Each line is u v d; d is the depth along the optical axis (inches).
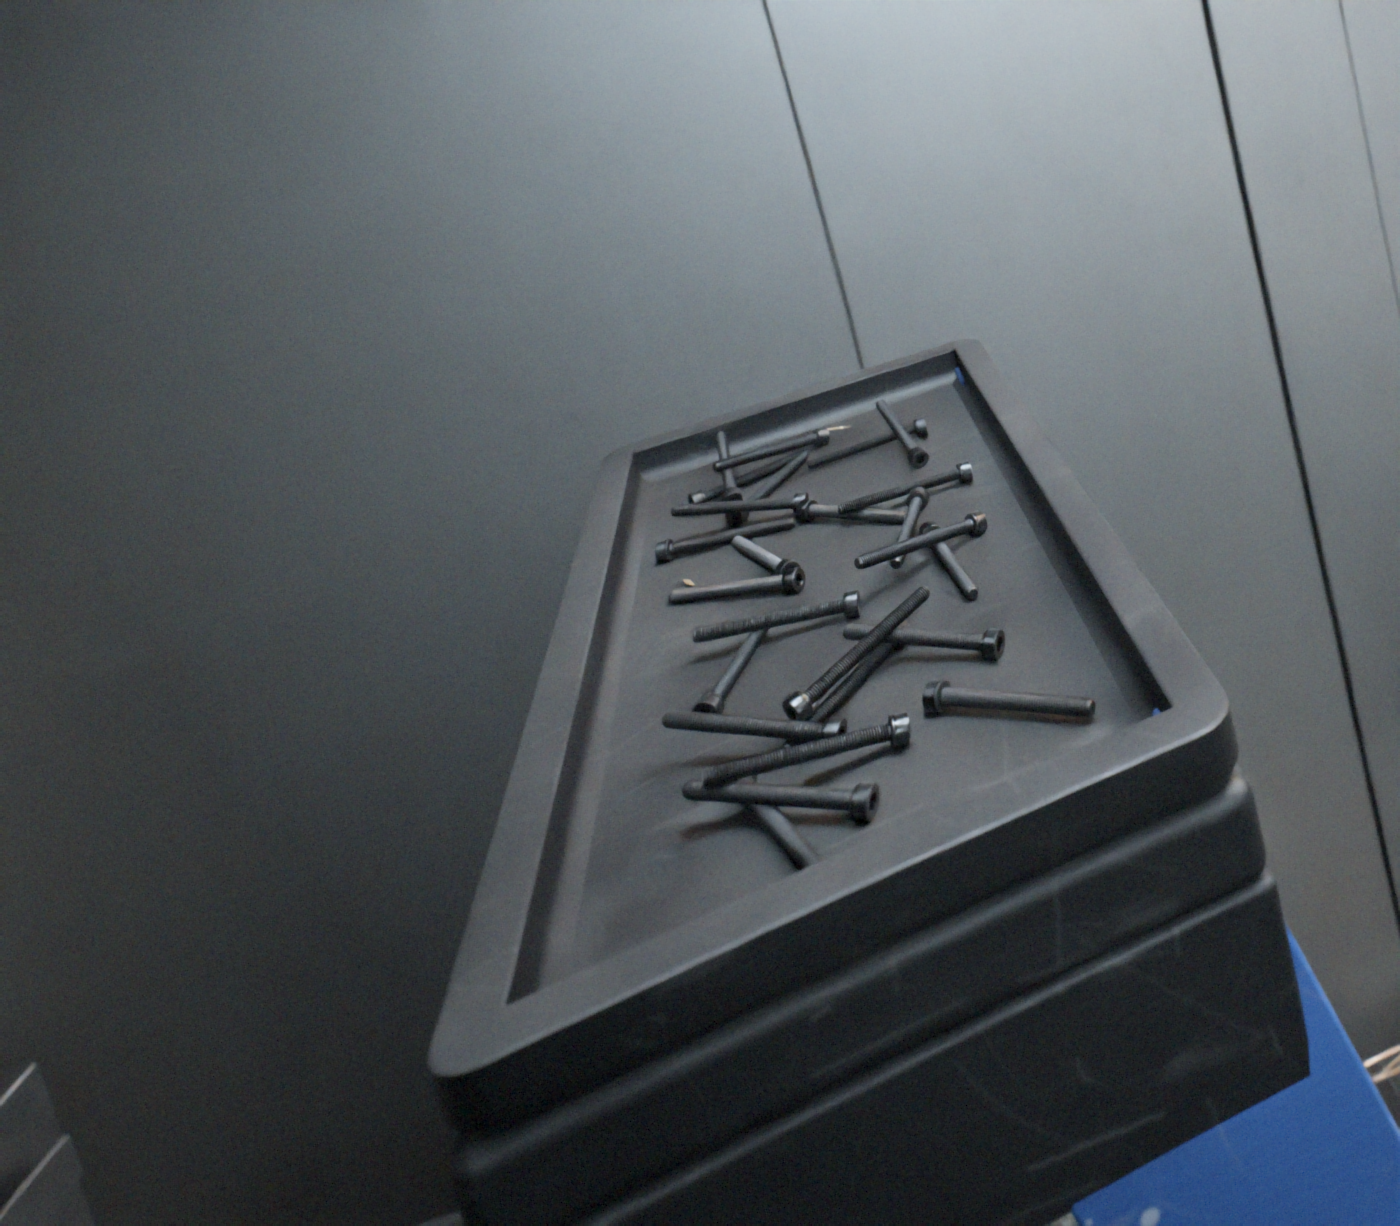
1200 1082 13.00
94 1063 62.24
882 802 13.75
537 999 11.45
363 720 63.41
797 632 17.56
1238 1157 13.18
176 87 58.50
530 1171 11.17
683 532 21.67
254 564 61.43
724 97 64.40
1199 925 12.85
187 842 62.11
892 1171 12.13
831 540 20.04
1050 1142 12.58
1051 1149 12.59
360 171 60.64
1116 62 69.63
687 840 13.95
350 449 61.88
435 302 62.07
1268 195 72.93
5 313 57.92
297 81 59.61
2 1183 45.72
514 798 14.36
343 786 63.53
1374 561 77.34
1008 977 12.29
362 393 61.73
